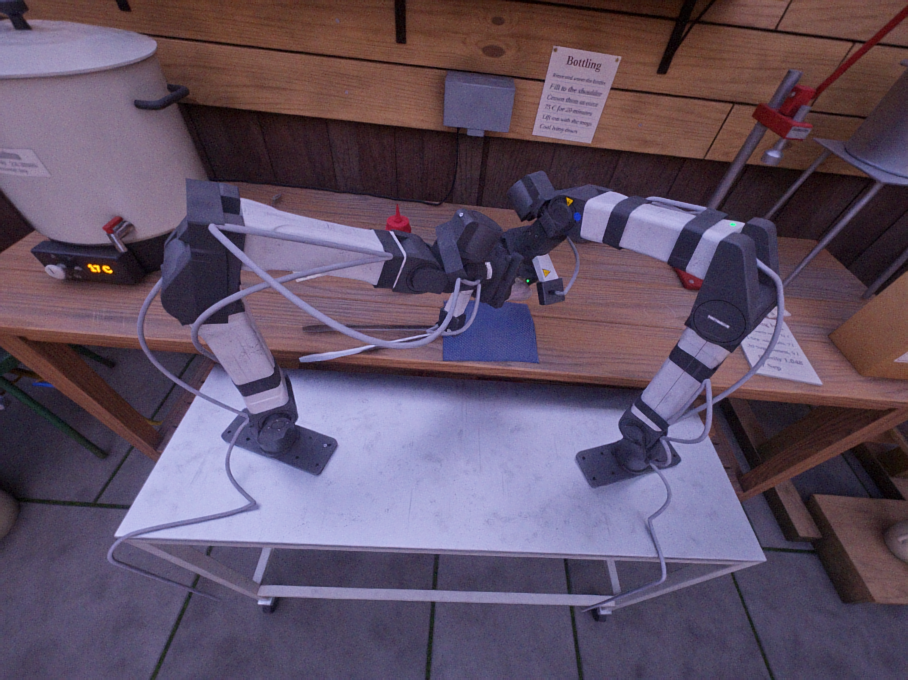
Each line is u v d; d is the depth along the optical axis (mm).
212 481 622
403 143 1128
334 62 936
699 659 1141
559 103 982
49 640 1042
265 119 1092
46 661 1014
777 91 797
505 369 744
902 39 863
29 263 820
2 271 796
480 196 1244
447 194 1115
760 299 420
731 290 405
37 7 878
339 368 1484
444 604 1176
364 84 969
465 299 616
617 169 1156
